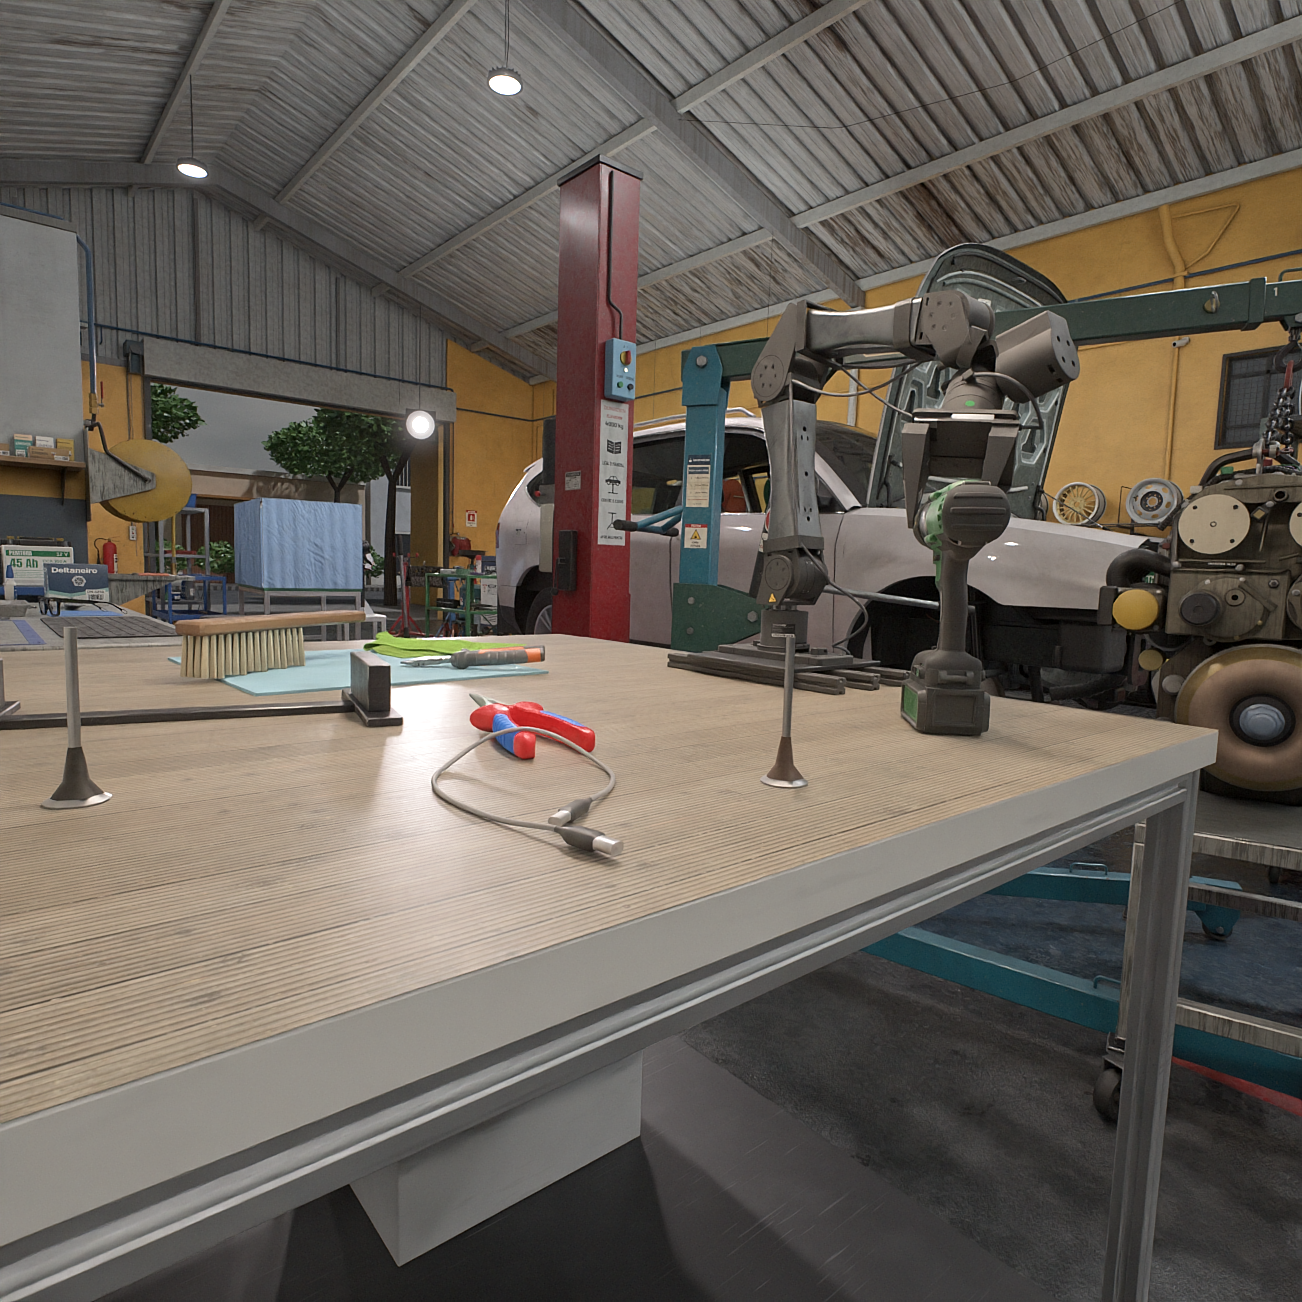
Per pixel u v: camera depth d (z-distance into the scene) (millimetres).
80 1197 215
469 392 14710
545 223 10354
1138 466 7668
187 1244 243
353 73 8545
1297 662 1545
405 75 8199
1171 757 730
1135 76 6360
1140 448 7649
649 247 10296
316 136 9829
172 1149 228
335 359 13238
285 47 8439
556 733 655
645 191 9234
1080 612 2790
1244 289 1825
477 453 14927
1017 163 7497
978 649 3346
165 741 620
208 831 421
